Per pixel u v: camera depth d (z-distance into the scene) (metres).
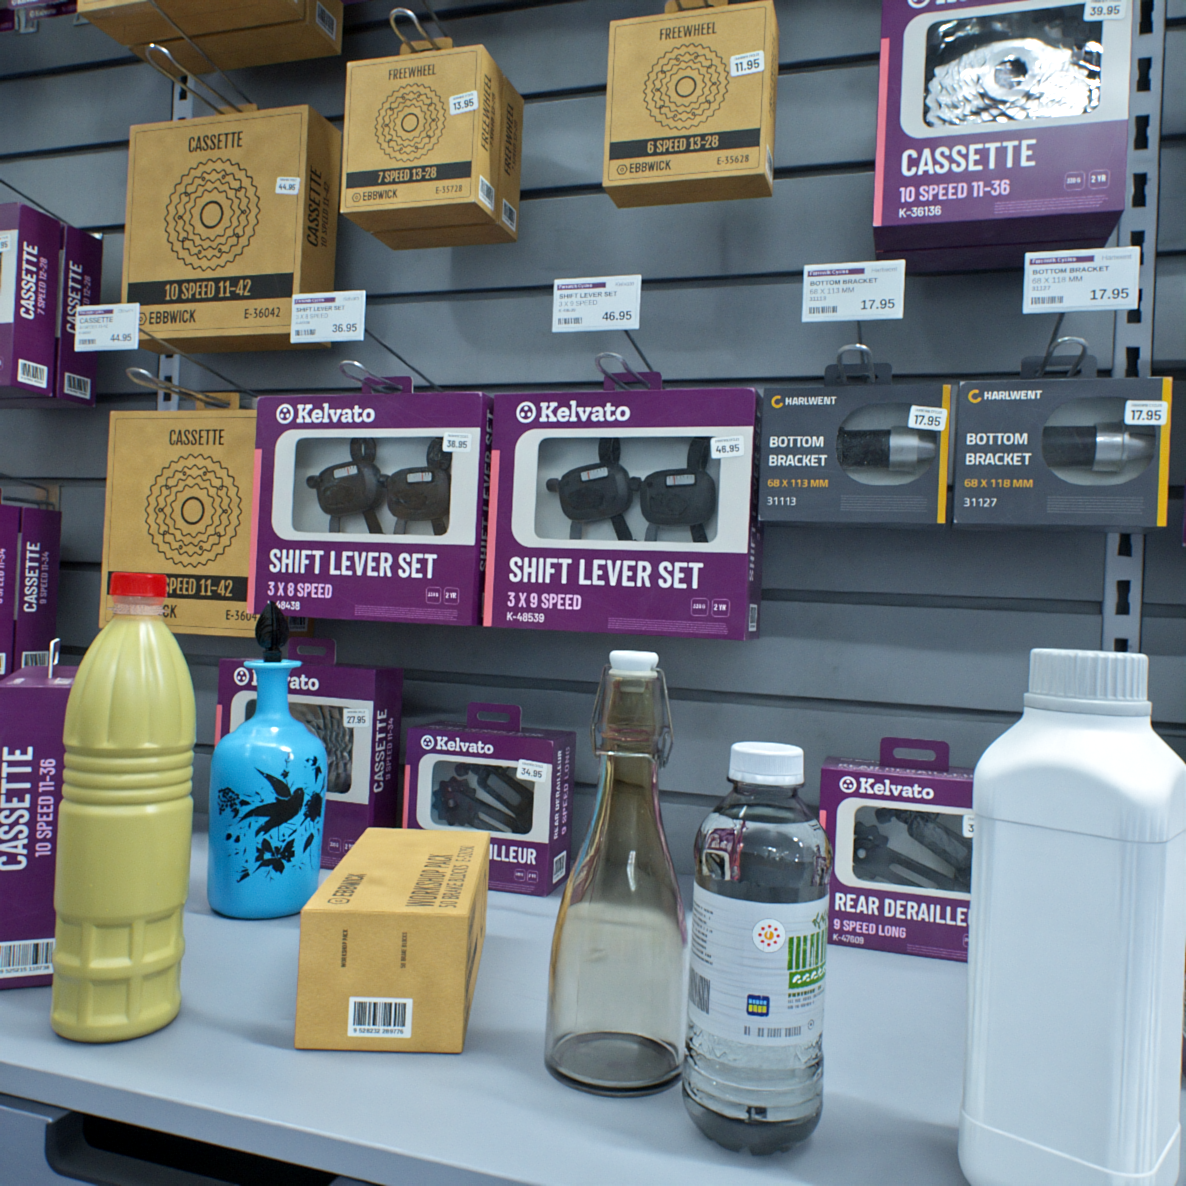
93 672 0.552
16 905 0.615
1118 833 0.403
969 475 0.739
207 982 0.642
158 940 0.562
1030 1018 0.422
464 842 0.723
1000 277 0.895
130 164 1.049
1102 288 0.655
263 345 1.041
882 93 0.752
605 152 0.821
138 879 0.549
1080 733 0.424
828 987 0.684
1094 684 0.427
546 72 1.031
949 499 0.903
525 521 0.852
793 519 0.784
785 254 0.953
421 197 0.879
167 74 0.966
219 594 1.001
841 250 0.938
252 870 0.762
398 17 1.085
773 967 0.457
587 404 0.838
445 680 1.060
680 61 0.804
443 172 0.873
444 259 1.060
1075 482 0.759
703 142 0.797
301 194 0.986
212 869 0.775
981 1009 0.436
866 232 0.931
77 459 1.198
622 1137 0.477
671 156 0.804
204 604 1.006
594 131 1.014
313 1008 0.551
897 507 0.761
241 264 1.005
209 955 0.689
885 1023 0.627
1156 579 0.852
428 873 0.636
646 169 0.810
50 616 1.115
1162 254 0.865
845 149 0.939
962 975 0.719
